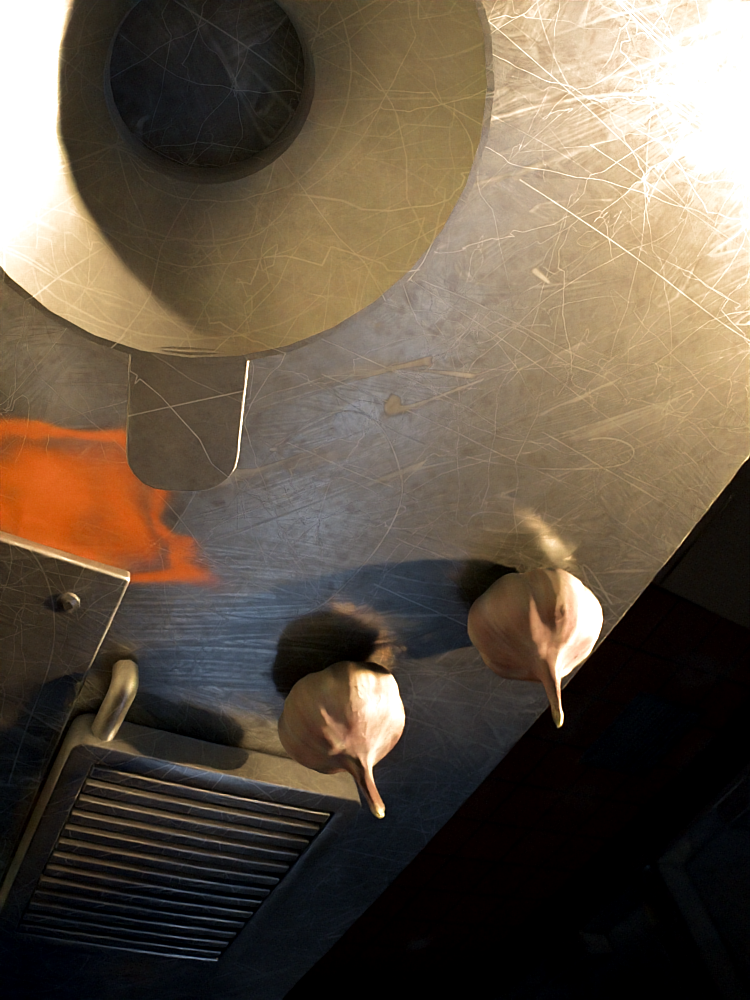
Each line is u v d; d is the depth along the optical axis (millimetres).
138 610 344
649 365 332
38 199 200
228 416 232
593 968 2211
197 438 233
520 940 2422
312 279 226
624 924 2191
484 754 450
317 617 368
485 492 350
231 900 444
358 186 224
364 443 323
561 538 374
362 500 338
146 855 408
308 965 549
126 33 222
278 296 226
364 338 298
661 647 1812
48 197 202
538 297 304
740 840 1976
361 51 209
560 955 2207
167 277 222
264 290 227
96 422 293
